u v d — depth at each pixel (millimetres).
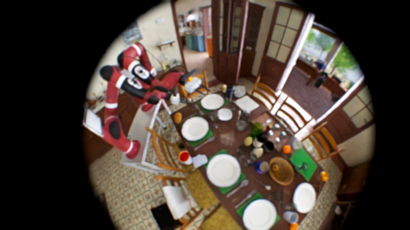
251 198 627
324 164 1517
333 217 911
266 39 1683
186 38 3776
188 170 1002
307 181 688
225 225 753
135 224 854
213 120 943
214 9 1109
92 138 920
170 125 1770
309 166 750
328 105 2553
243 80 2627
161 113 1908
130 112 1307
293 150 832
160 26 892
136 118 917
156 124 1765
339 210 954
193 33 3441
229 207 596
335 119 1353
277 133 908
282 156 800
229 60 1765
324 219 989
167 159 767
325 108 2429
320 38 4319
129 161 678
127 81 409
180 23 3882
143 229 848
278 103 2244
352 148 1232
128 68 400
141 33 775
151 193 1158
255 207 590
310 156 806
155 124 1764
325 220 961
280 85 2243
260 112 1030
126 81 404
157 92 650
